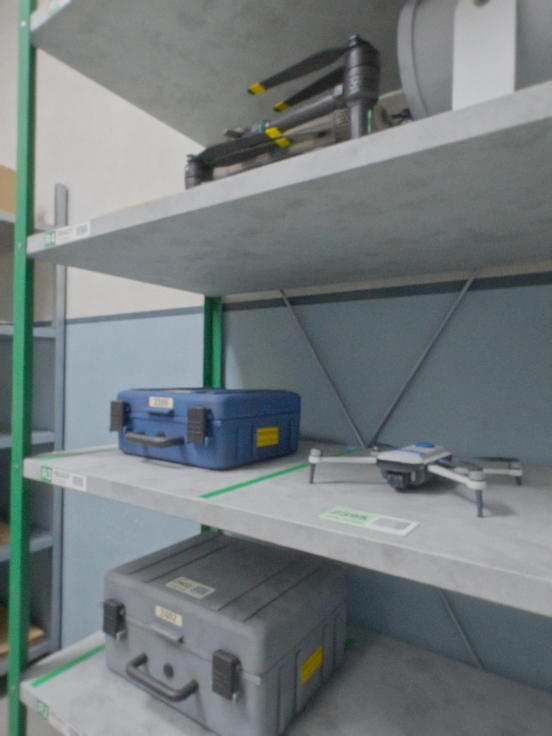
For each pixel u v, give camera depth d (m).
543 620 0.842
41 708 0.783
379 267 0.896
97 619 1.595
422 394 0.970
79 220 1.681
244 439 0.782
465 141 0.409
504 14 0.554
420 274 0.975
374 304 1.033
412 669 0.877
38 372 1.829
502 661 0.879
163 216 0.625
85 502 1.642
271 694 0.683
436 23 0.618
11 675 0.835
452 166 0.459
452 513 0.538
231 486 0.651
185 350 1.368
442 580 0.413
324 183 0.504
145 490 0.640
